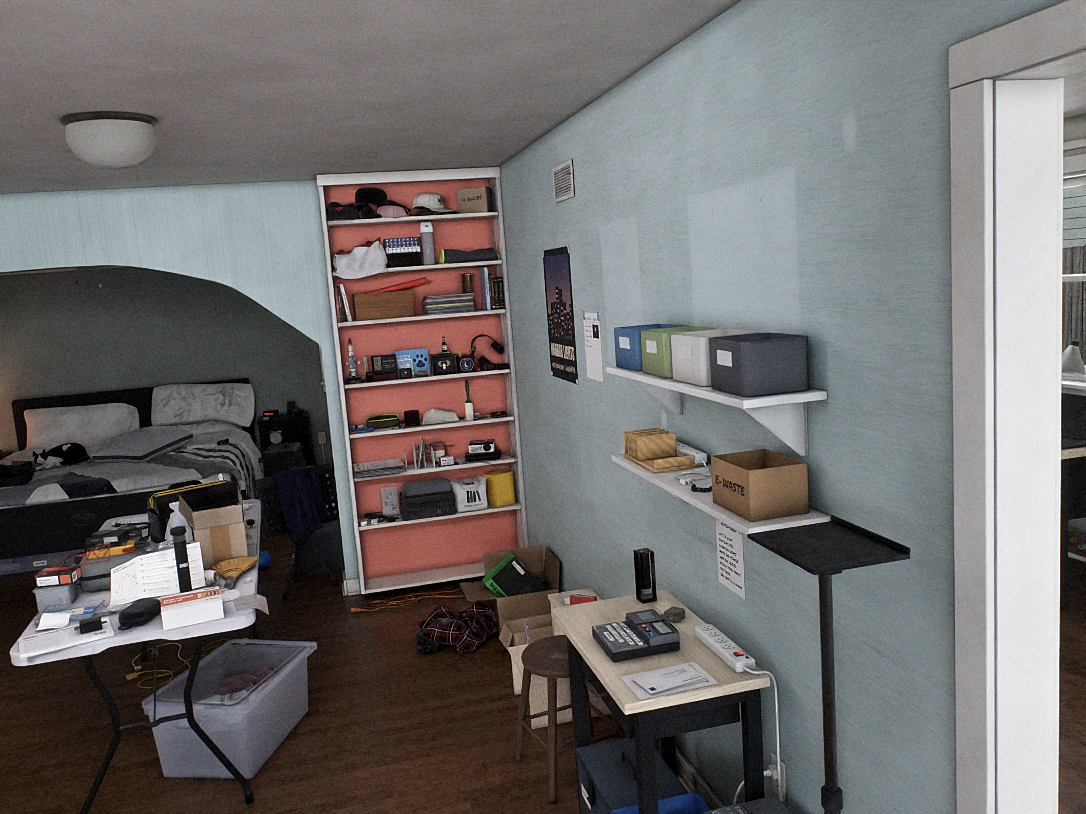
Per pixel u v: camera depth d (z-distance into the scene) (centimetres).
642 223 297.4
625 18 226.1
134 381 819.6
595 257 349.9
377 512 527.5
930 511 168.7
